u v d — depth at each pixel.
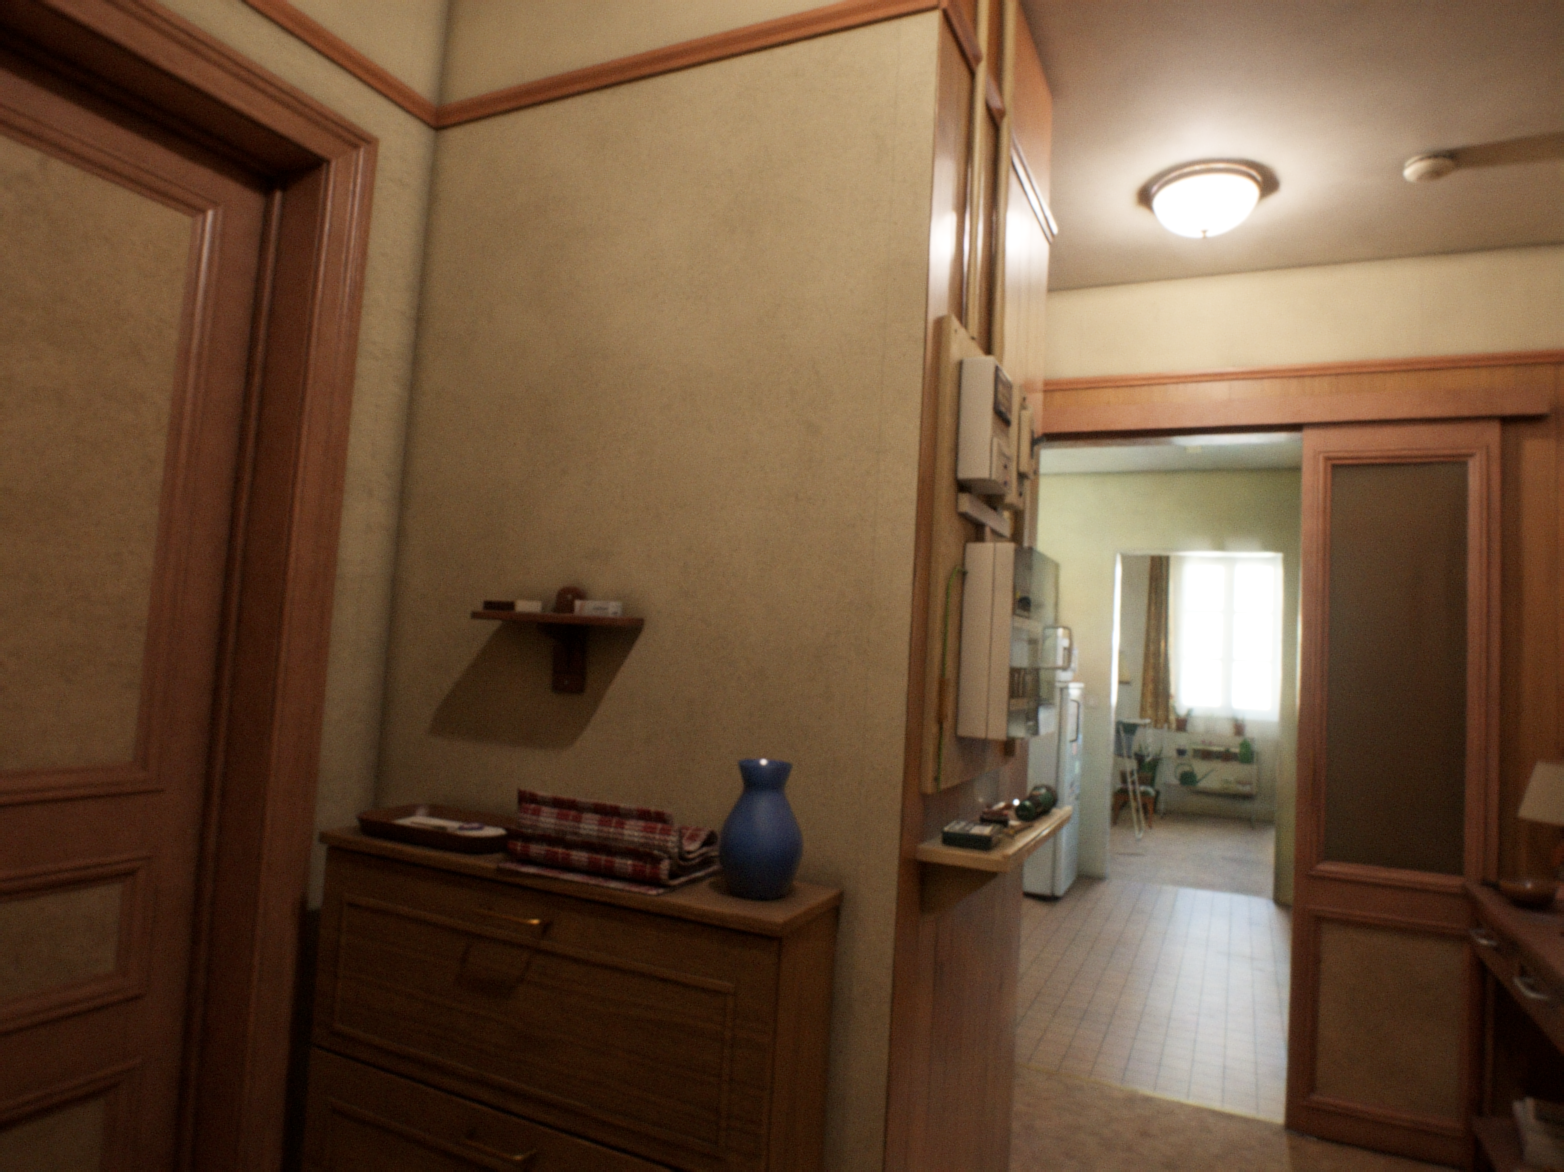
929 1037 1.450
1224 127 2.263
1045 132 2.133
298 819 1.563
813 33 1.474
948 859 1.349
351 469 1.672
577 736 1.551
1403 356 2.866
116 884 1.451
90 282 1.399
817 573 1.397
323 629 1.593
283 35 1.526
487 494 1.680
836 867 1.344
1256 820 8.933
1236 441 3.133
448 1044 1.348
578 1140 1.243
